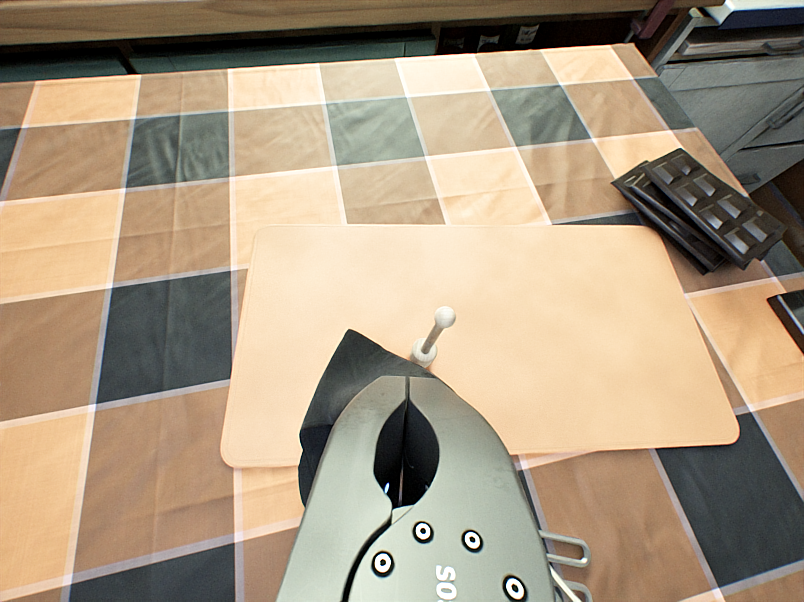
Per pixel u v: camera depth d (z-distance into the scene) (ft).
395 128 1.268
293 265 0.999
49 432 0.791
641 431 0.873
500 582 0.237
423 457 0.426
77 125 1.171
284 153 1.182
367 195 1.132
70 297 0.924
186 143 1.171
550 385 0.906
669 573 0.760
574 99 1.405
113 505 0.742
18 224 1.003
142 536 0.724
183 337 0.901
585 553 0.755
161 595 0.687
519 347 0.943
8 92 1.212
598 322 0.990
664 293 1.045
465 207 1.139
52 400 0.818
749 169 3.793
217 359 0.883
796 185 4.036
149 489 0.759
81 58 1.532
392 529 0.269
